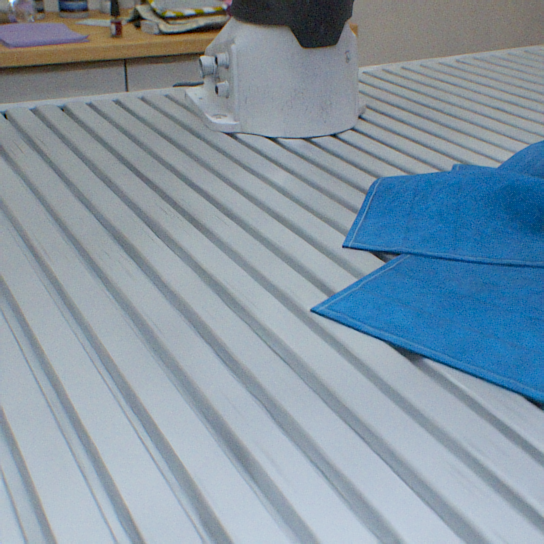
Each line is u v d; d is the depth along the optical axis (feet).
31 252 1.973
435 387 1.421
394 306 1.667
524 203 1.988
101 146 2.615
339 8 2.632
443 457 1.254
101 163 2.467
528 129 2.842
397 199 2.119
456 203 2.012
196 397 1.421
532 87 3.363
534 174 2.154
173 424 1.318
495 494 1.183
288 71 2.663
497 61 3.805
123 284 1.757
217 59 2.778
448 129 2.830
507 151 2.613
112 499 1.206
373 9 7.314
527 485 1.202
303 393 1.399
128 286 1.749
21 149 2.571
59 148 2.588
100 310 1.653
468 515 1.144
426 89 3.334
